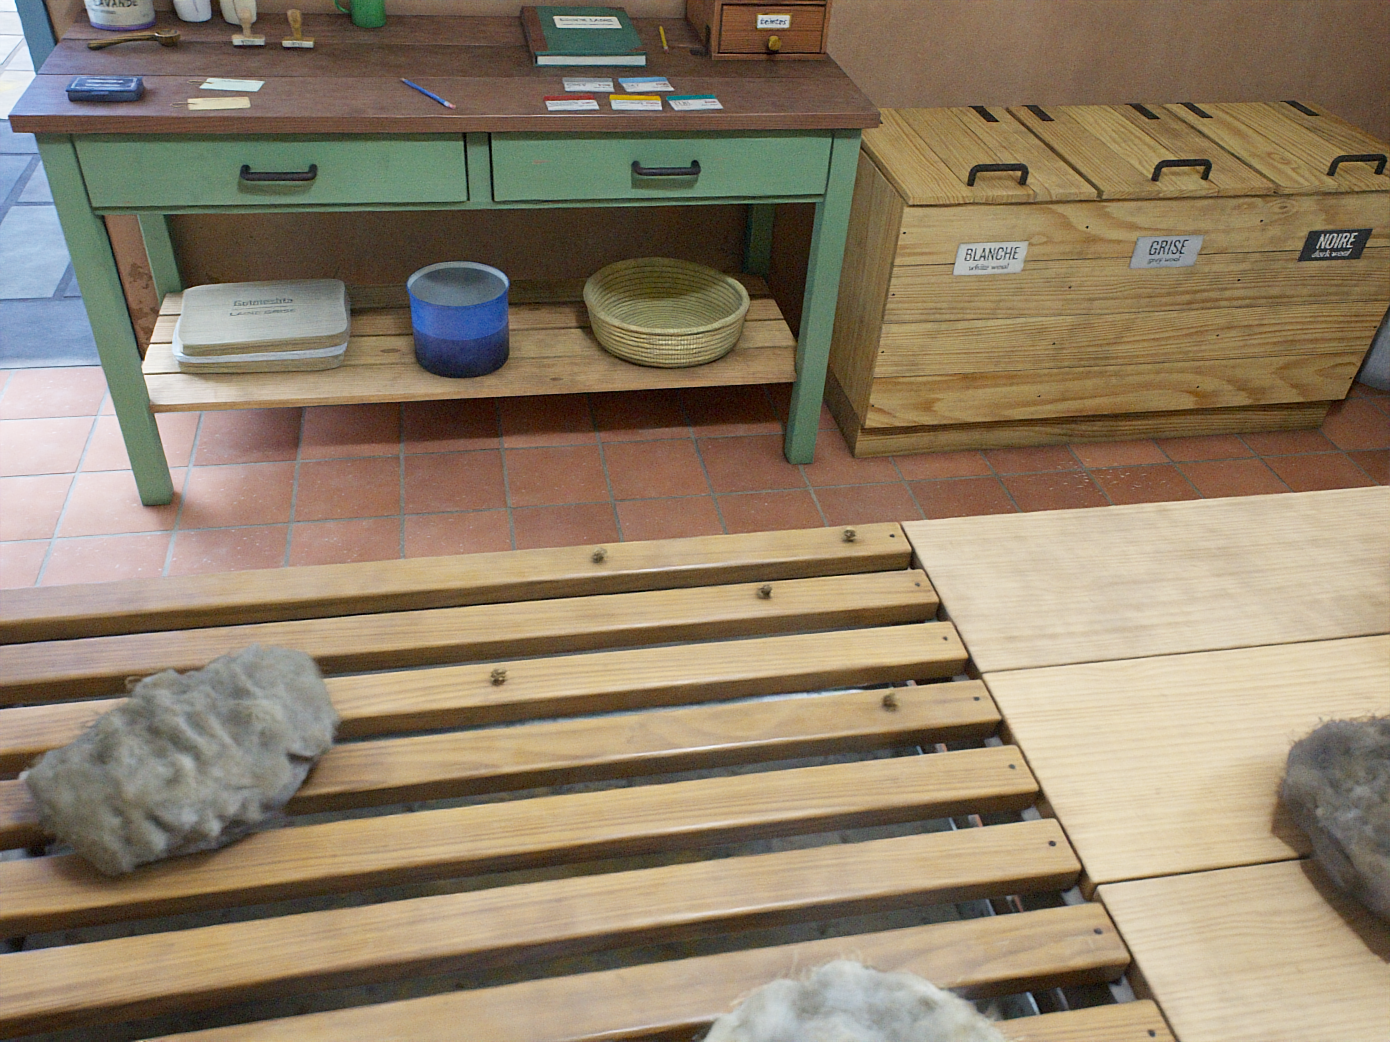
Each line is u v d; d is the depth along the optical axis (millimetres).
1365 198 2495
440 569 1062
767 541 1121
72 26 2265
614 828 849
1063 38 2780
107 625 1000
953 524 1159
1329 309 2659
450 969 776
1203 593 1097
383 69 2190
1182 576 1115
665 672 976
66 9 2362
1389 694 1006
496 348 2456
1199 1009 766
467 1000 741
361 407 2753
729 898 809
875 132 2547
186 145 2000
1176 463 2766
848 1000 692
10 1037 730
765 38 2343
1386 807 818
